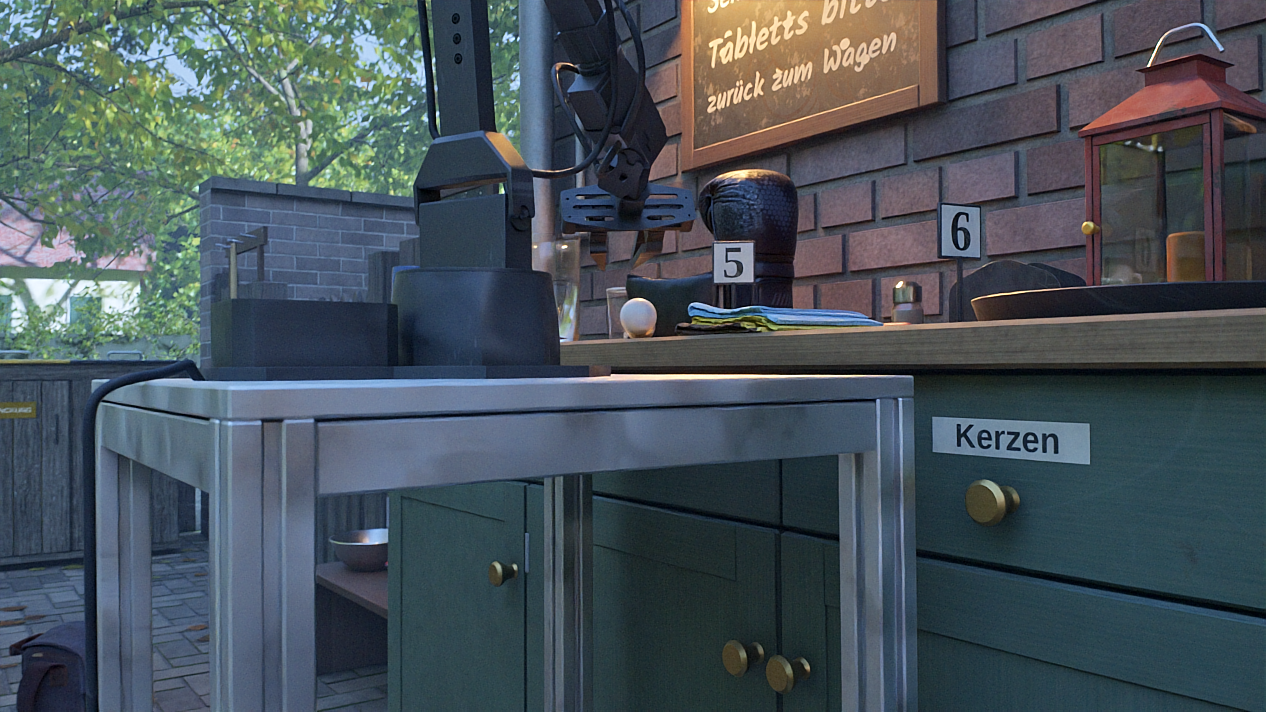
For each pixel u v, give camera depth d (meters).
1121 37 1.247
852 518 0.725
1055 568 0.705
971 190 1.423
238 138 33.115
